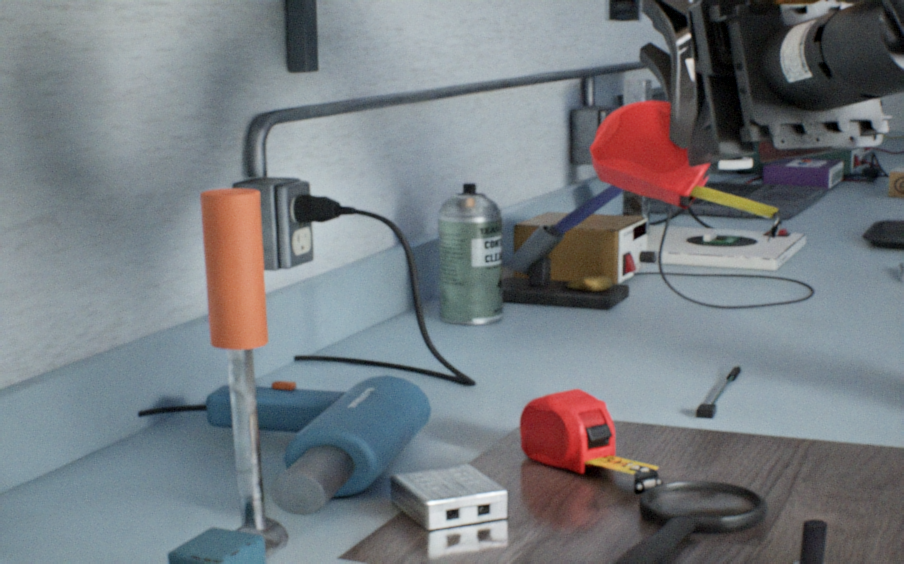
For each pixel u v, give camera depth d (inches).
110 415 43.79
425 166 65.42
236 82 50.03
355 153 58.96
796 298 64.85
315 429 38.61
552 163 81.13
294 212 50.34
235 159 50.57
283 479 36.23
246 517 26.68
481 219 58.90
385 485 40.16
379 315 60.65
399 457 42.68
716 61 27.87
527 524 36.89
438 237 60.32
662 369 52.60
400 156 62.90
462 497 36.65
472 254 59.22
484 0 69.65
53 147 41.27
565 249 67.32
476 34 69.19
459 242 59.15
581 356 54.71
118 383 44.03
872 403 47.60
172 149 46.92
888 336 57.20
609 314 62.00
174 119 46.82
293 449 38.80
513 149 75.32
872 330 58.30
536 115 77.96
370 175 60.44
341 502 38.77
